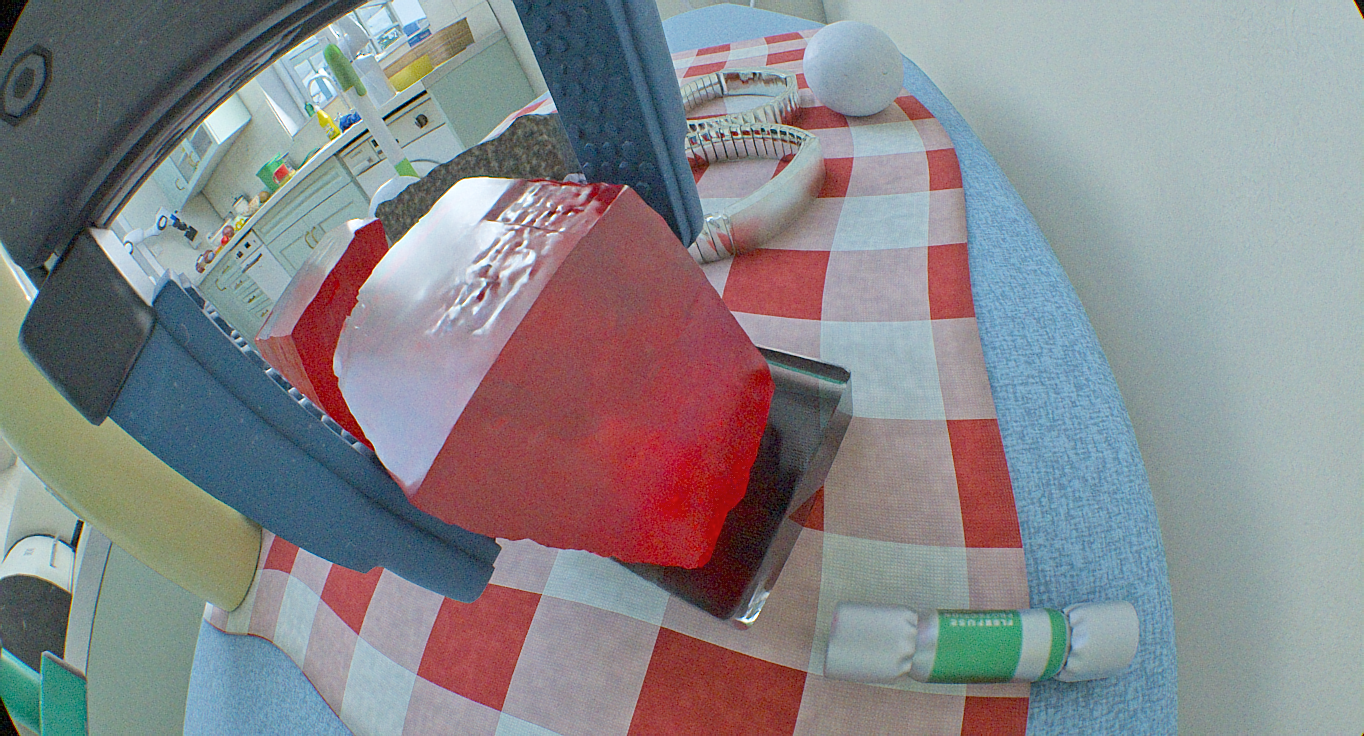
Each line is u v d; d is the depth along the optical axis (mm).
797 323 117
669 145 75
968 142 148
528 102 1723
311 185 1523
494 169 153
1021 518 73
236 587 114
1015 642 51
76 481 52
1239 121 53
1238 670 51
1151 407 136
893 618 60
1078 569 62
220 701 90
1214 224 81
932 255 117
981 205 126
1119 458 70
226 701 90
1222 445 86
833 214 140
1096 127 143
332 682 89
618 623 85
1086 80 136
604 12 54
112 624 195
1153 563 55
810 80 165
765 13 373
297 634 102
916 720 58
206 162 1607
